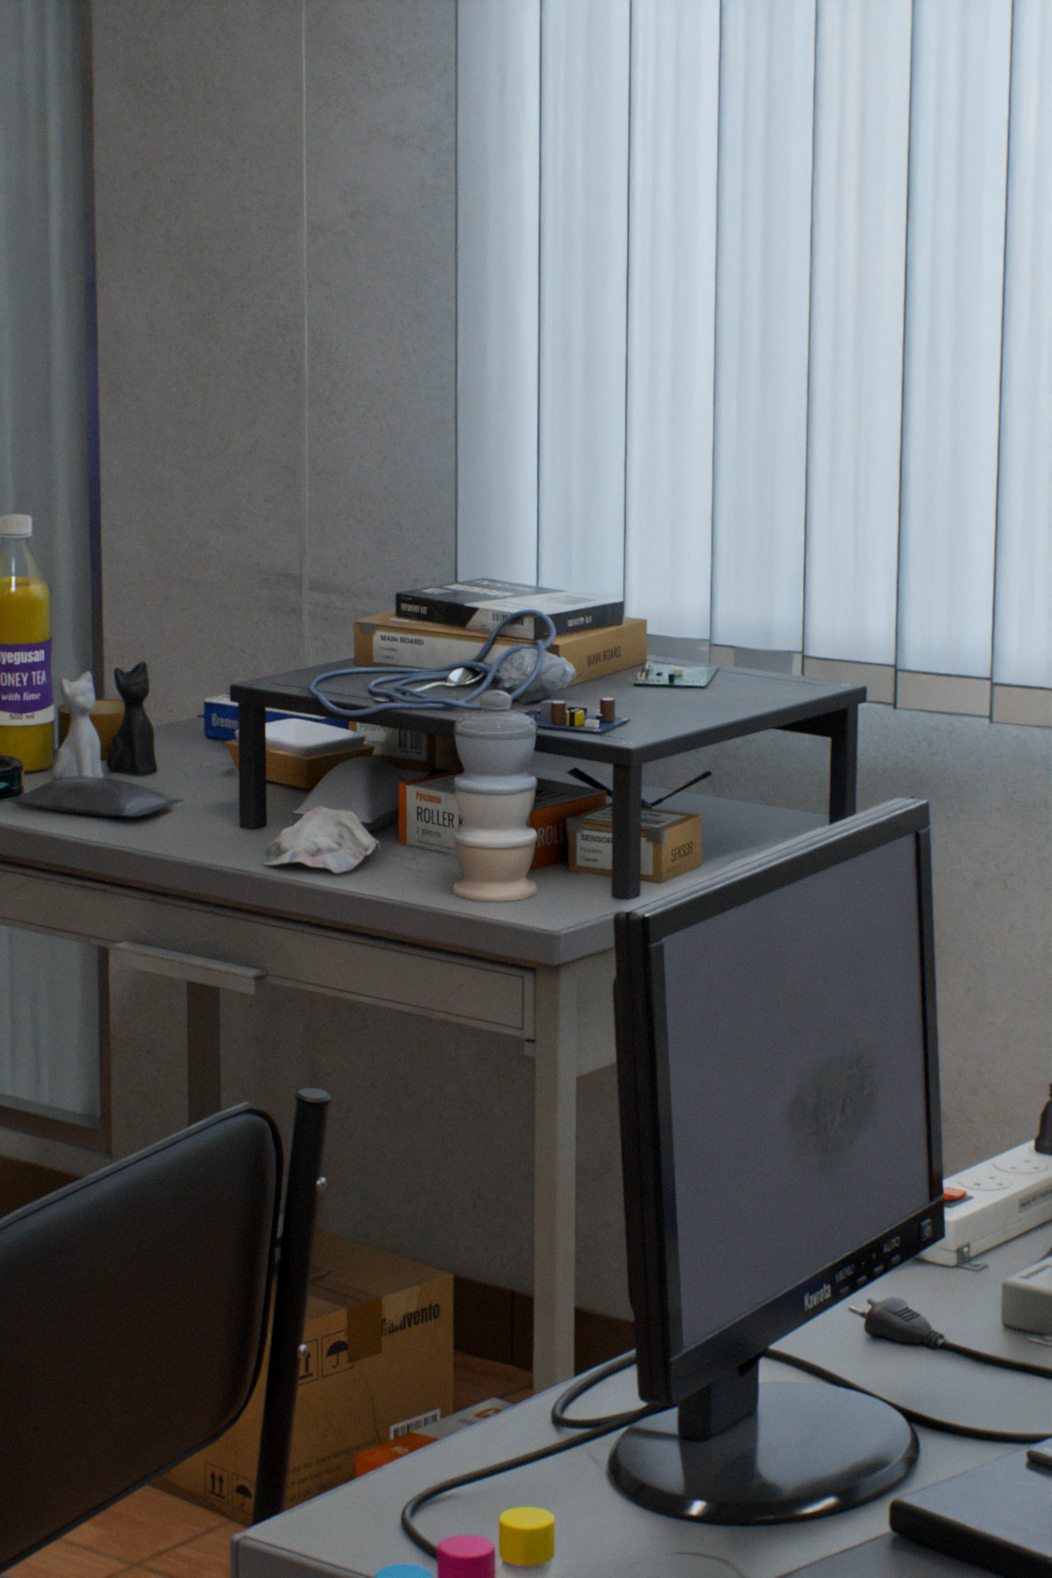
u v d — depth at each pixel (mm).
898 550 4024
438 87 4387
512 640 3916
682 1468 2300
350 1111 4720
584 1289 4546
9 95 4844
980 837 4120
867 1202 2368
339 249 4511
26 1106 5093
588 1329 4542
